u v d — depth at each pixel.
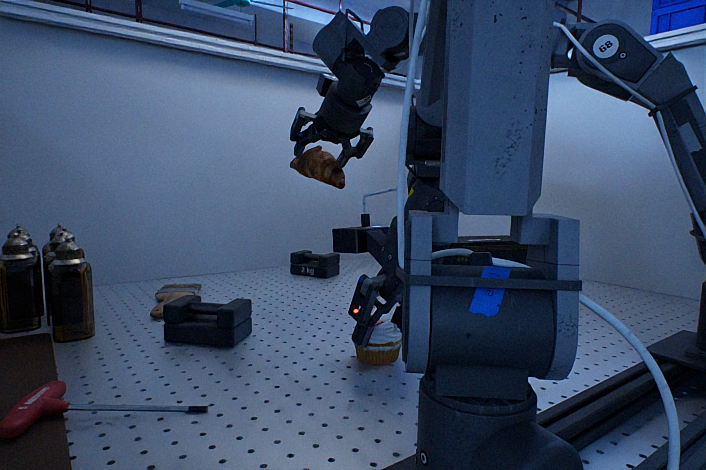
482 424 0.226
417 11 7.106
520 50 0.212
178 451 0.393
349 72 0.670
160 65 1.022
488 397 0.233
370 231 0.595
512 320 0.222
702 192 0.522
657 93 0.524
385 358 0.587
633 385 0.471
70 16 0.895
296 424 0.441
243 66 1.134
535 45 0.211
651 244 1.030
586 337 0.712
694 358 0.533
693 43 0.937
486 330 0.223
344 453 0.395
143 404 0.474
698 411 0.481
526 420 0.232
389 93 1.417
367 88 0.677
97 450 0.393
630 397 0.457
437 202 0.501
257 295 0.935
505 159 0.219
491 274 0.238
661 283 1.018
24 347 0.616
